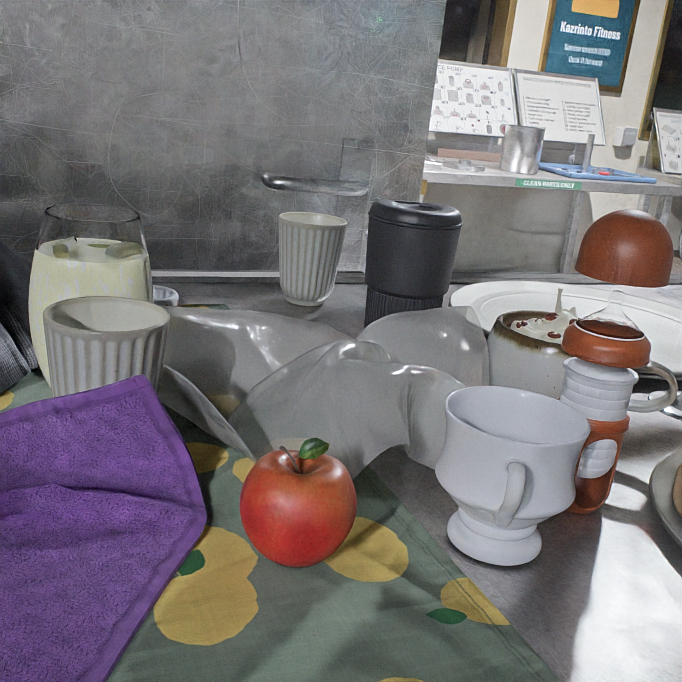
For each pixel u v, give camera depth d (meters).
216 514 0.480
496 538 0.459
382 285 0.803
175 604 0.399
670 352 0.866
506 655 0.389
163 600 0.400
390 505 0.512
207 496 0.499
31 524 0.441
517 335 0.600
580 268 0.489
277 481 0.414
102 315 0.541
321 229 0.873
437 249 0.785
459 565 0.458
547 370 0.587
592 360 0.488
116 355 0.482
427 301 0.808
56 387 0.500
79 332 0.474
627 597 0.446
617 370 0.528
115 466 0.503
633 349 0.485
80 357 0.481
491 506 0.436
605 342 0.486
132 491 0.486
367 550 0.461
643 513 0.539
